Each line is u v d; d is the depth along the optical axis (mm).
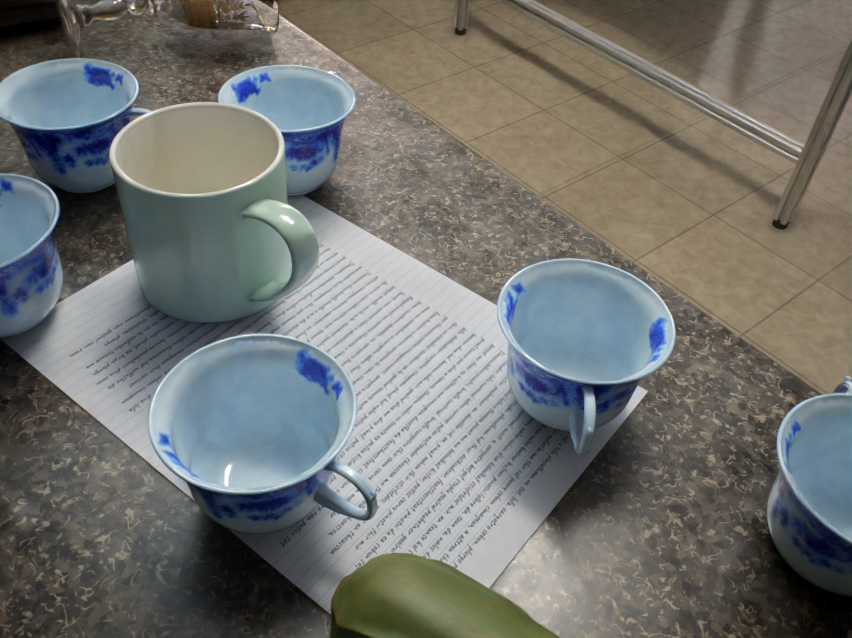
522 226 571
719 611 378
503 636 300
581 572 388
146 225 439
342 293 511
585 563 391
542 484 420
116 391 445
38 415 432
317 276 520
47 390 444
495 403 456
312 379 394
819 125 1918
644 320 435
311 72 580
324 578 377
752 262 2014
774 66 2753
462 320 500
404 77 2547
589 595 380
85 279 507
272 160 487
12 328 453
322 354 389
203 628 358
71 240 531
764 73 2713
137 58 701
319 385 392
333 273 523
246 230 447
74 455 416
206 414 395
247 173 511
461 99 2475
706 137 2409
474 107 2447
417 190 593
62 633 352
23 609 359
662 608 378
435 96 2478
